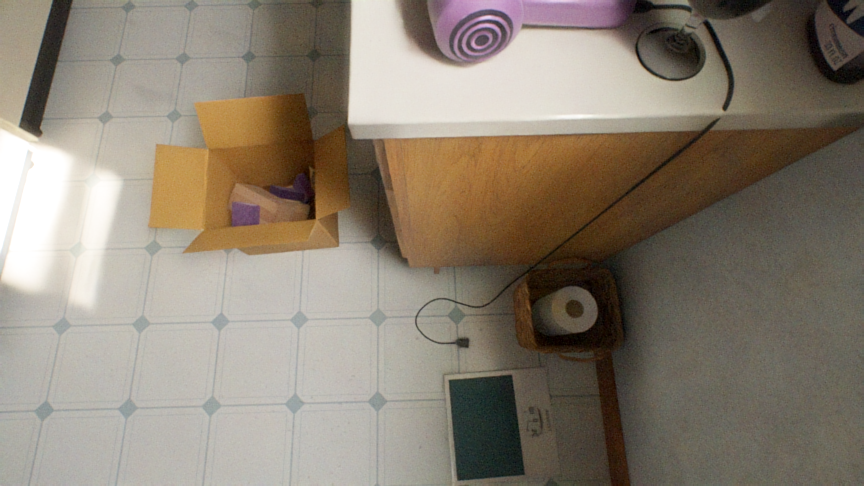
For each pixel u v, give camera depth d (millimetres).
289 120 983
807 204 496
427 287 1162
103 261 1183
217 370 1102
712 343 667
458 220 698
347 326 1133
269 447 1051
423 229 743
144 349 1117
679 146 459
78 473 1035
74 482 1030
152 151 1277
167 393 1086
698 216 693
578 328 929
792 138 448
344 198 911
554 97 389
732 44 405
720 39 406
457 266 1178
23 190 1214
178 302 1151
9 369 1103
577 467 1038
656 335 829
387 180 589
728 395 635
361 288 1161
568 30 409
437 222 705
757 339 576
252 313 1142
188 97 1329
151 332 1129
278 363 1107
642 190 586
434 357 1110
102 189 1243
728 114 386
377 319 1138
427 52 402
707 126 401
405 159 472
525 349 1116
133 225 1212
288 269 1176
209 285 1163
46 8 1284
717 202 648
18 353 1114
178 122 1305
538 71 396
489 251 922
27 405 1079
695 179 552
